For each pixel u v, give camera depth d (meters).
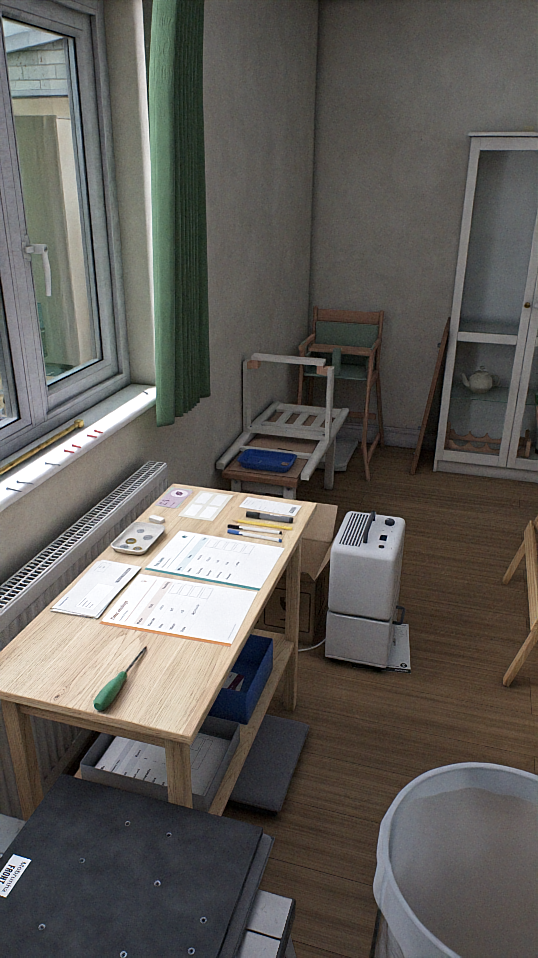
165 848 1.210
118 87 2.075
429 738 2.214
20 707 1.393
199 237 2.290
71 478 1.930
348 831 1.902
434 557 3.237
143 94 2.062
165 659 1.410
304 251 4.061
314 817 1.942
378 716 2.301
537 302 3.602
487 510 3.683
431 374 4.286
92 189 2.114
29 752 1.451
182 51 1.944
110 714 1.268
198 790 1.668
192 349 2.347
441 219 3.928
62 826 1.249
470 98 3.659
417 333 4.214
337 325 4.125
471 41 3.560
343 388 4.485
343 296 4.256
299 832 1.898
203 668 1.385
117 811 1.279
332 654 2.505
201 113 2.129
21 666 1.386
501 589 2.996
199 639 1.468
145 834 1.235
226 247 2.845
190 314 2.298
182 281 2.203
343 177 3.991
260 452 3.118
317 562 2.847
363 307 4.247
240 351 3.183
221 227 2.765
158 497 2.273
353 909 1.702
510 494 3.864
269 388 3.720
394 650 2.613
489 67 3.581
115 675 1.364
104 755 1.764
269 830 1.903
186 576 1.692
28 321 1.852
